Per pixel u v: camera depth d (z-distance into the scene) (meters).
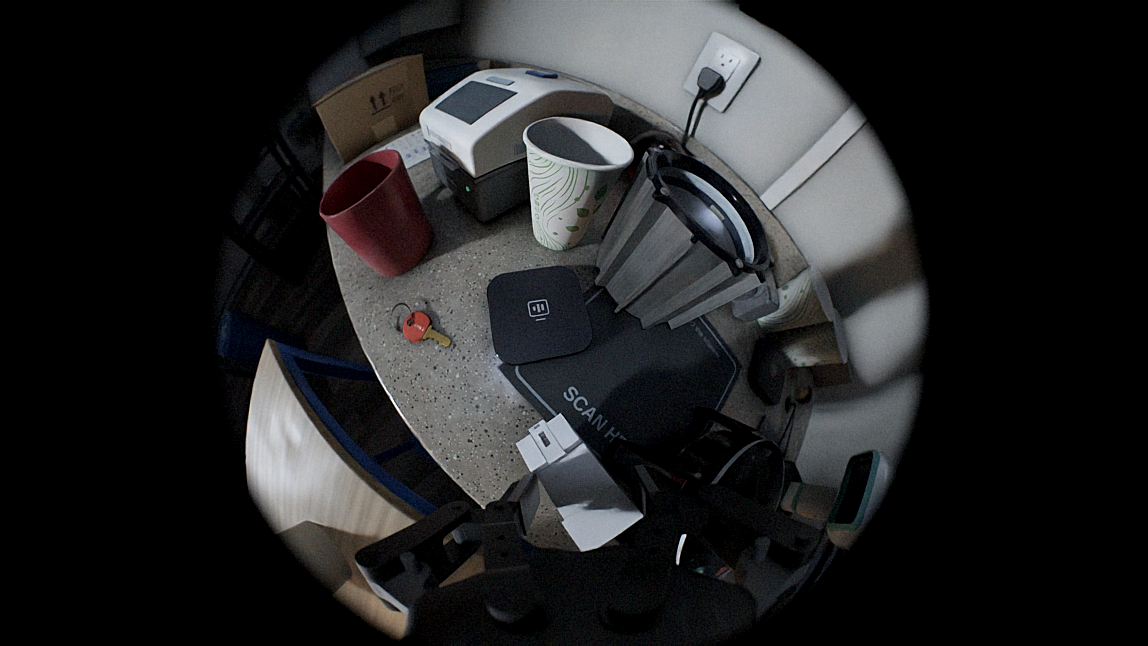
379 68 0.103
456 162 0.141
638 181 0.125
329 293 0.906
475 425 0.154
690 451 0.117
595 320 0.197
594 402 0.176
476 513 0.069
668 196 0.098
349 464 0.109
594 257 0.219
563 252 0.214
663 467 0.109
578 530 0.078
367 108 0.150
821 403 0.264
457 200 0.212
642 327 0.199
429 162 0.226
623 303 0.178
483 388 0.164
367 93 0.123
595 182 0.124
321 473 0.091
